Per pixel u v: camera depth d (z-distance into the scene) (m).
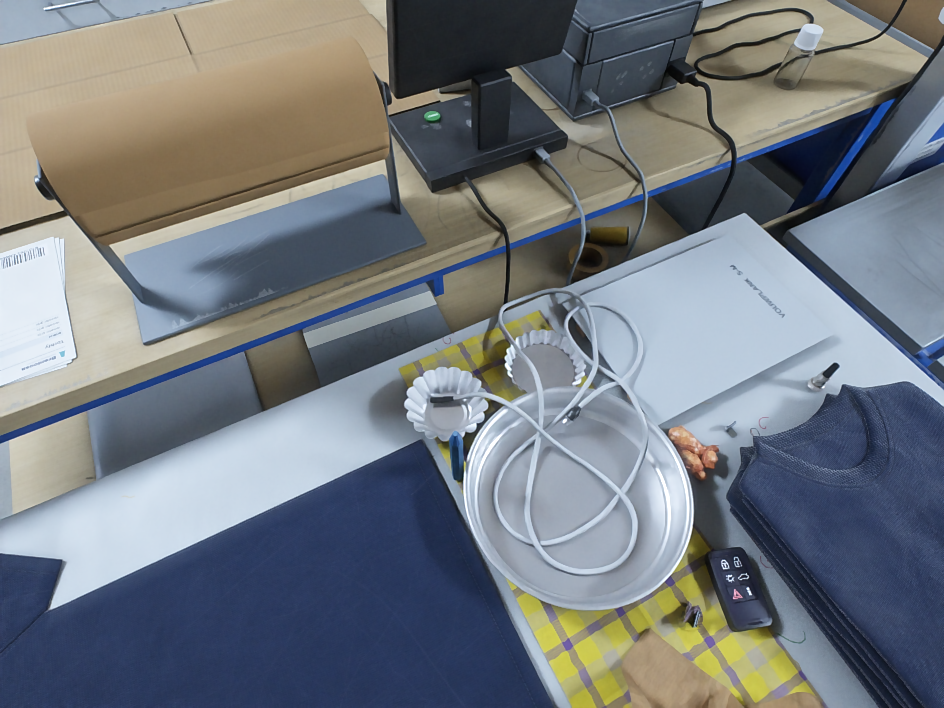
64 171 0.457
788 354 0.707
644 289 0.765
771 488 0.568
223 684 0.510
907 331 0.797
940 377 0.775
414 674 0.516
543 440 0.649
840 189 1.058
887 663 0.481
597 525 0.595
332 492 0.611
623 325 0.730
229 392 1.307
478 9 0.615
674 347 0.711
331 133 0.531
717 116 0.848
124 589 0.554
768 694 0.513
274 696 0.505
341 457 0.639
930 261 0.873
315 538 0.584
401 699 0.505
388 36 0.613
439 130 0.786
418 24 0.596
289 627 0.537
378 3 1.037
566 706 0.507
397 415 0.670
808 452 0.600
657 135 0.820
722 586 0.551
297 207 0.720
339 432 0.657
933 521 0.550
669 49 0.808
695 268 0.787
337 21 0.985
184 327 0.612
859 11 1.061
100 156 0.463
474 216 0.721
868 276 0.854
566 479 0.623
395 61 0.629
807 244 0.891
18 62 0.901
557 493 0.614
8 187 0.733
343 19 0.988
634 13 0.735
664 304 0.750
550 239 1.597
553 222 0.741
